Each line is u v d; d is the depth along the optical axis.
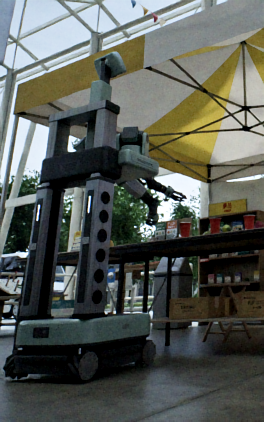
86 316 1.887
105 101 2.266
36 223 2.186
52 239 2.210
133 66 3.147
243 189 6.014
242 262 5.530
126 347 2.055
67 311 3.244
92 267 1.979
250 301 2.561
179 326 4.867
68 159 2.248
